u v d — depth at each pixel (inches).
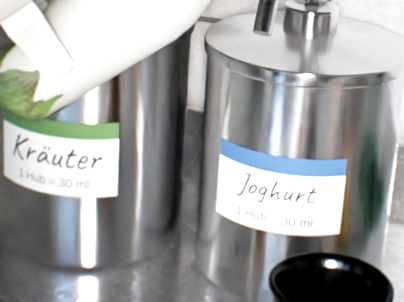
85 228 33.40
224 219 32.56
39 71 23.05
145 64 32.39
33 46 22.18
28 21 21.84
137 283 33.46
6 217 34.51
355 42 32.63
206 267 33.78
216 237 33.01
